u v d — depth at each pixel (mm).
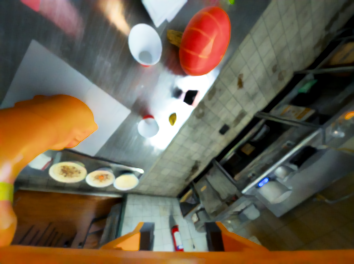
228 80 1284
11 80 253
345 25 1352
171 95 392
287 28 1156
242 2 306
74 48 258
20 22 213
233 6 305
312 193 1215
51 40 240
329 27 1300
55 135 211
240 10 315
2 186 116
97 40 262
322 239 1072
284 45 1254
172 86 376
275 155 1285
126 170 521
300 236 1188
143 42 257
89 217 1909
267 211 1498
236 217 1651
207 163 2099
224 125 1677
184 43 236
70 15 229
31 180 1212
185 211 2276
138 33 216
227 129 1747
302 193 1275
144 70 326
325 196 1168
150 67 326
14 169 137
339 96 1065
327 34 1346
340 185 1120
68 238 2075
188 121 1430
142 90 354
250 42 1122
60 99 265
